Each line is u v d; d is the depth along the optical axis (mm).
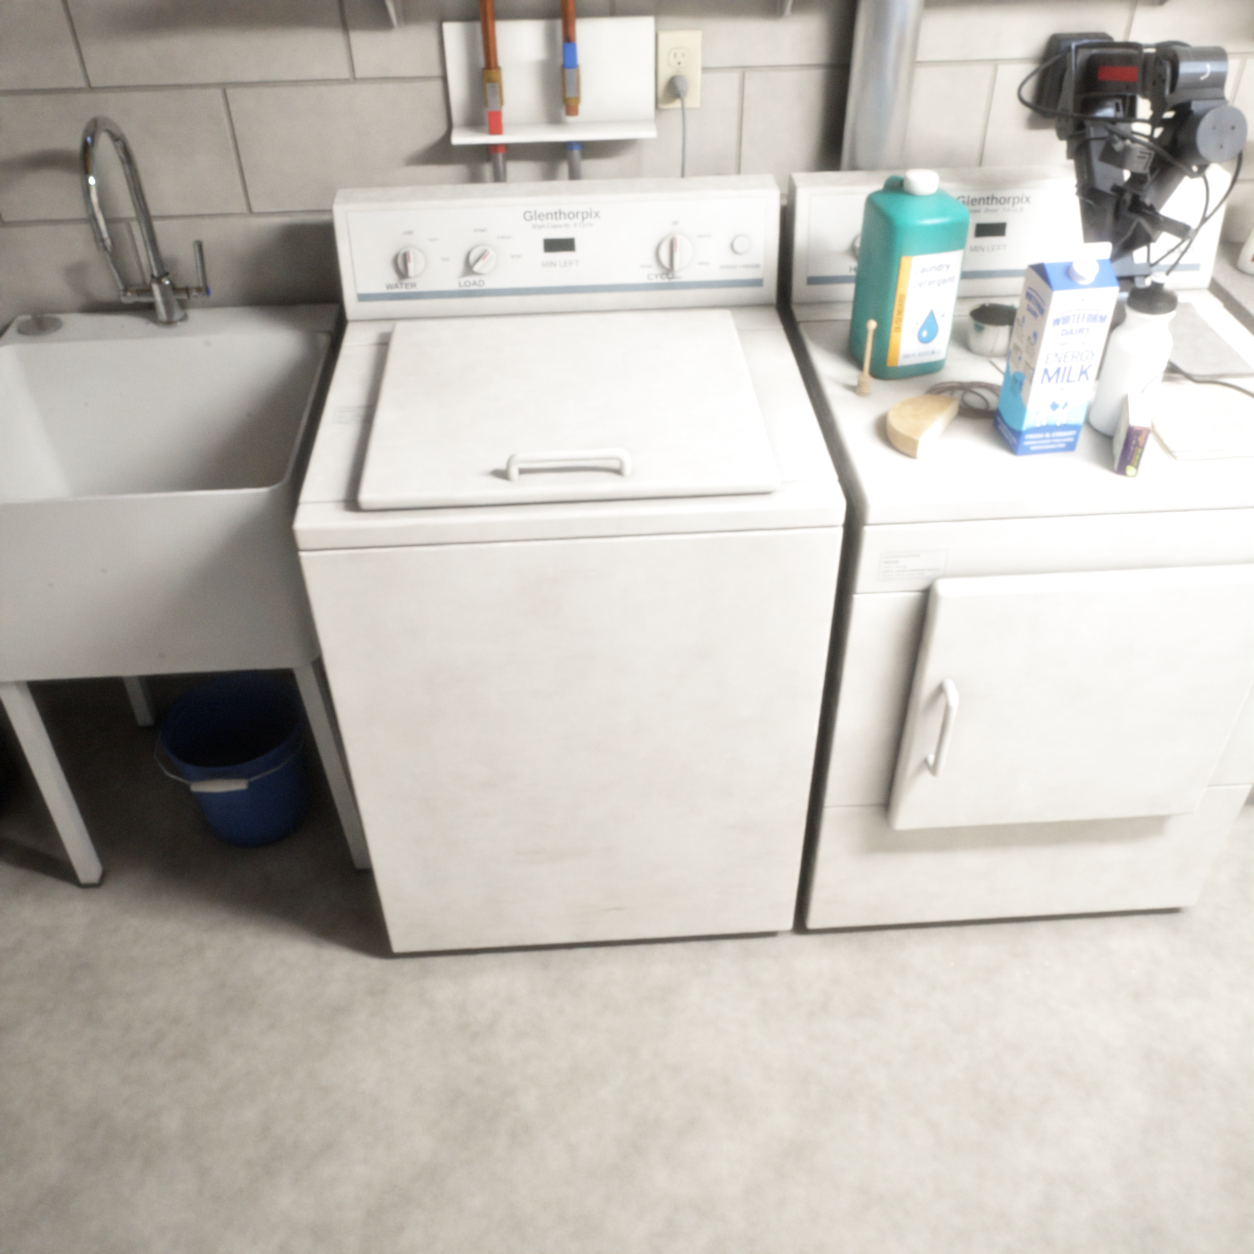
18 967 2030
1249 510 1510
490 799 1772
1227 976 1985
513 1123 1805
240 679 2235
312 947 2054
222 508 1614
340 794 2040
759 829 1854
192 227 1963
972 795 1780
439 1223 1692
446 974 2009
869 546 1509
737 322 1850
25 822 2281
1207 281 1911
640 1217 1694
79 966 2030
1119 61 1514
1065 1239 1663
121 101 1831
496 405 1606
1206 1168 1737
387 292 1846
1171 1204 1698
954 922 2076
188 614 1742
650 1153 1766
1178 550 1543
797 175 1852
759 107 1893
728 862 1902
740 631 1588
